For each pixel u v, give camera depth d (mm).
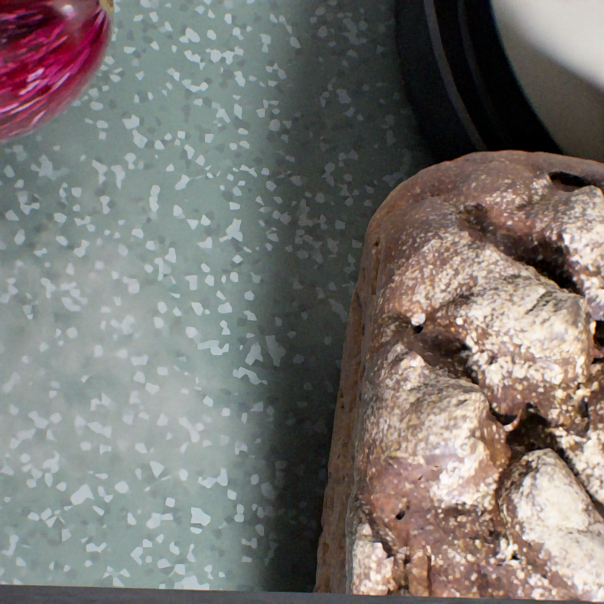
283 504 411
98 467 403
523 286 326
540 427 323
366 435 326
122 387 411
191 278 423
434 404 315
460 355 327
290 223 433
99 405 408
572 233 335
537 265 340
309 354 424
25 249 415
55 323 412
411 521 315
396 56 455
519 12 410
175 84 438
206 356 418
